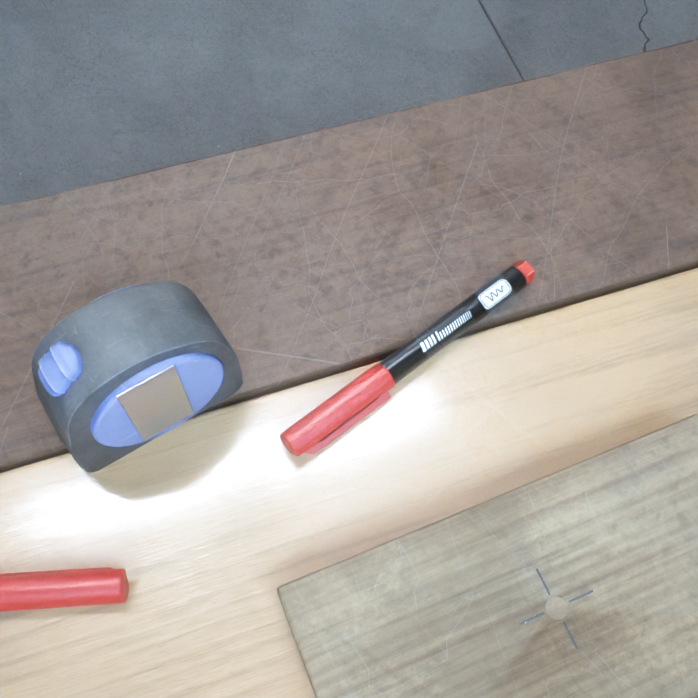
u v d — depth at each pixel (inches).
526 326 14.21
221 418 13.29
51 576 11.70
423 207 15.24
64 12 64.28
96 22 63.92
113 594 11.61
